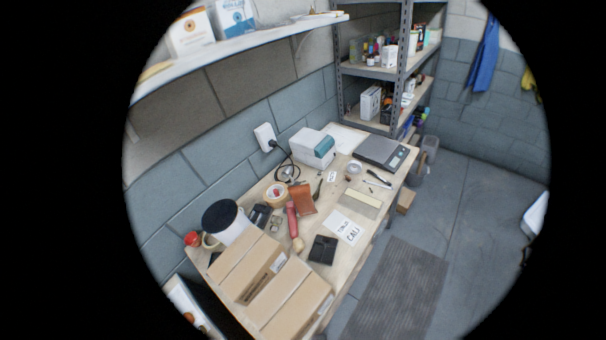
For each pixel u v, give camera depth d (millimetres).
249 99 729
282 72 813
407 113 1321
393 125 1124
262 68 725
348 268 600
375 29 1334
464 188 1782
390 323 1080
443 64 1690
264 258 527
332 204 786
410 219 1608
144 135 465
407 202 1598
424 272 1286
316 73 996
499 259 1261
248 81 697
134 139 438
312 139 894
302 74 916
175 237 640
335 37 981
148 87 296
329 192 832
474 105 1742
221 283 477
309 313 420
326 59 1020
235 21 474
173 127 533
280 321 409
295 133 1024
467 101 1762
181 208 637
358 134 1129
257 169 889
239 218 594
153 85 303
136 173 470
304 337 466
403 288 1226
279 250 567
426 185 1855
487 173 1886
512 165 1831
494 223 1481
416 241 1463
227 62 603
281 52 769
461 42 1485
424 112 1924
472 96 1705
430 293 1179
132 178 461
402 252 1410
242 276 491
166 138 525
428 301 1146
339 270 598
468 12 1296
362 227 701
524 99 1417
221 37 486
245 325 489
